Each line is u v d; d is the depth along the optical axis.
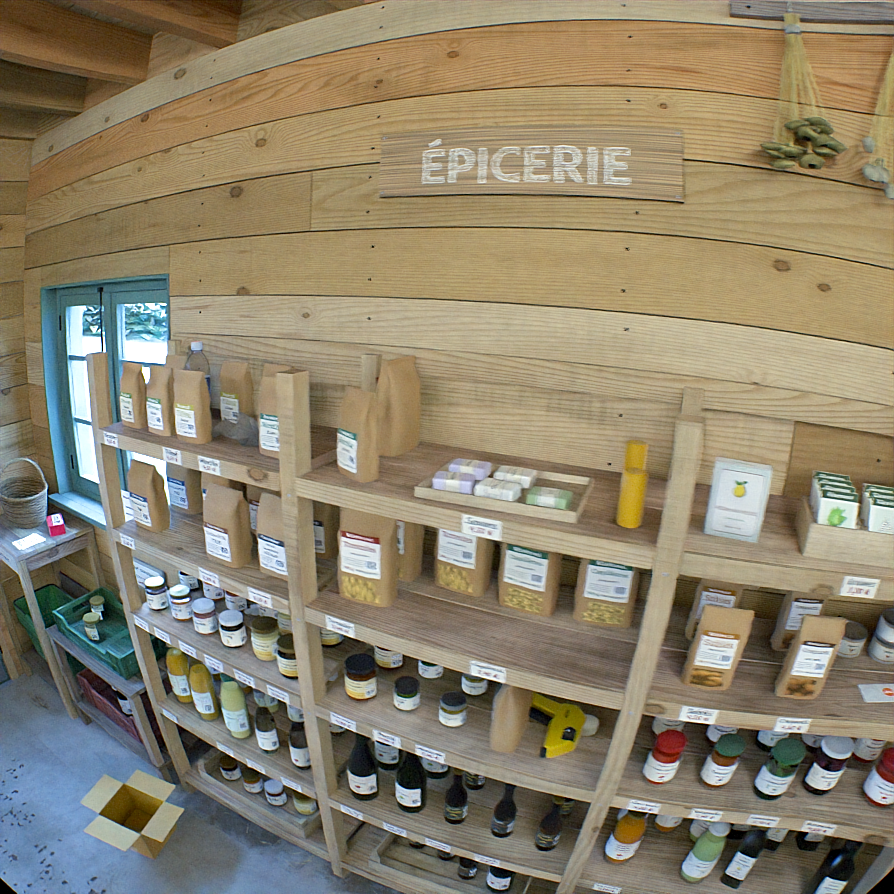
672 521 0.870
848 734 0.778
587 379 1.222
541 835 1.219
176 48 1.545
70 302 2.161
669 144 1.043
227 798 1.738
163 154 1.644
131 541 1.502
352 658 1.359
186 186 1.623
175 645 1.533
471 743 1.210
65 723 2.058
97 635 1.931
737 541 0.901
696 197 1.066
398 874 1.441
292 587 1.249
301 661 1.299
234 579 1.334
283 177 1.466
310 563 1.253
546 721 1.251
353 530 1.250
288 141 1.435
